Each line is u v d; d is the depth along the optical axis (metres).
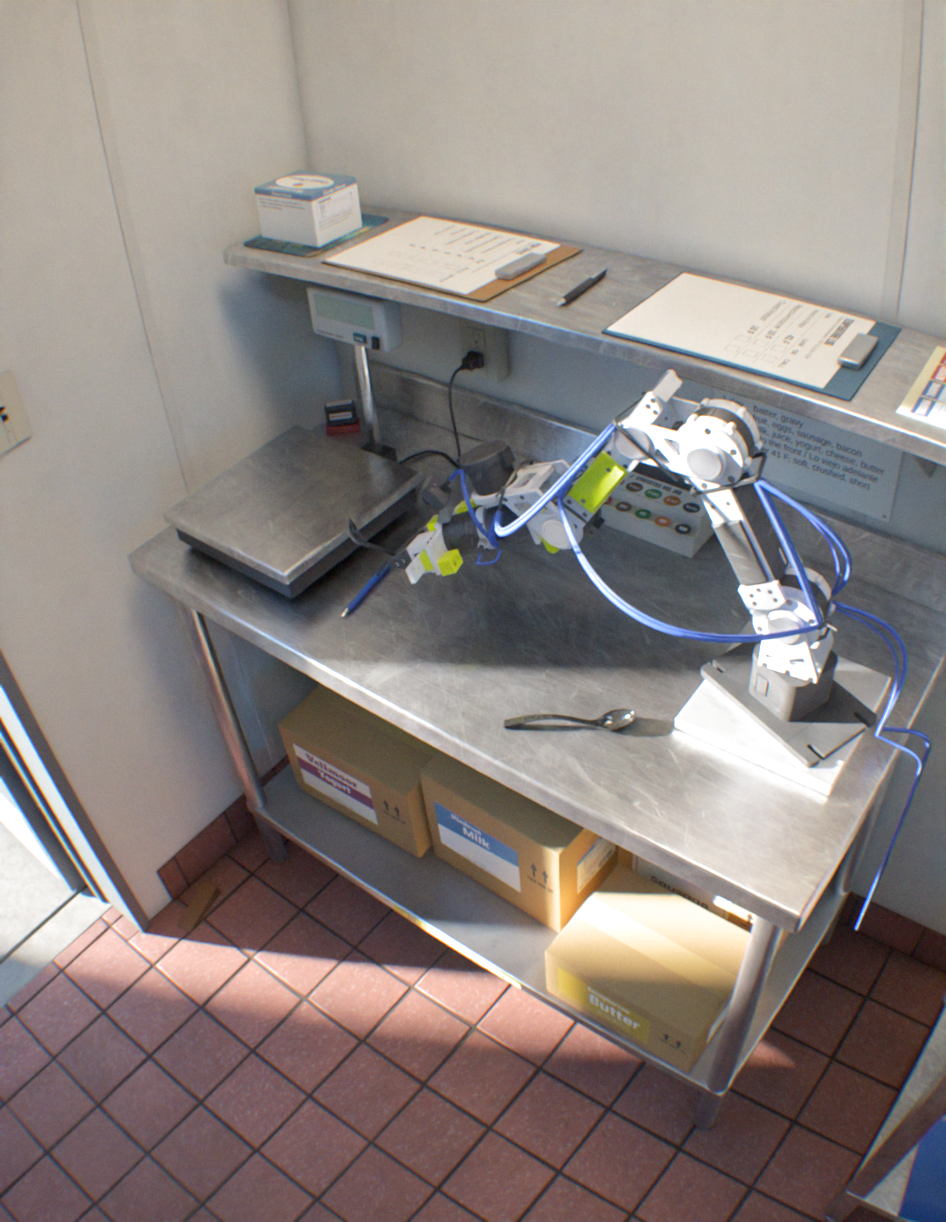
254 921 2.081
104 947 2.031
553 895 1.724
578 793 1.199
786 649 1.168
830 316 1.207
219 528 1.537
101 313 1.469
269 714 2.190
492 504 1.283
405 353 1.827
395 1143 1.683
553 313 1.250
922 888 1.762
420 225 1.533
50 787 1.758
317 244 1.492
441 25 1.342
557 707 1.307
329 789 2.010
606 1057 1.797
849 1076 1.703
